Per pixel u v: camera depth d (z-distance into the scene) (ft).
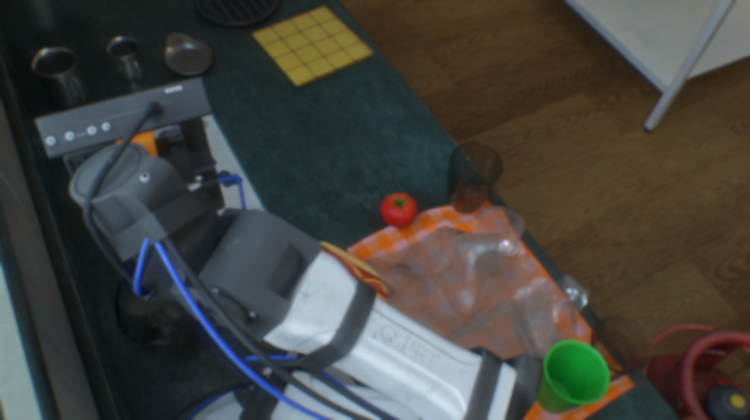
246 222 1.423
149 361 2.786
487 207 3.413
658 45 7.396
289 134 3.632
